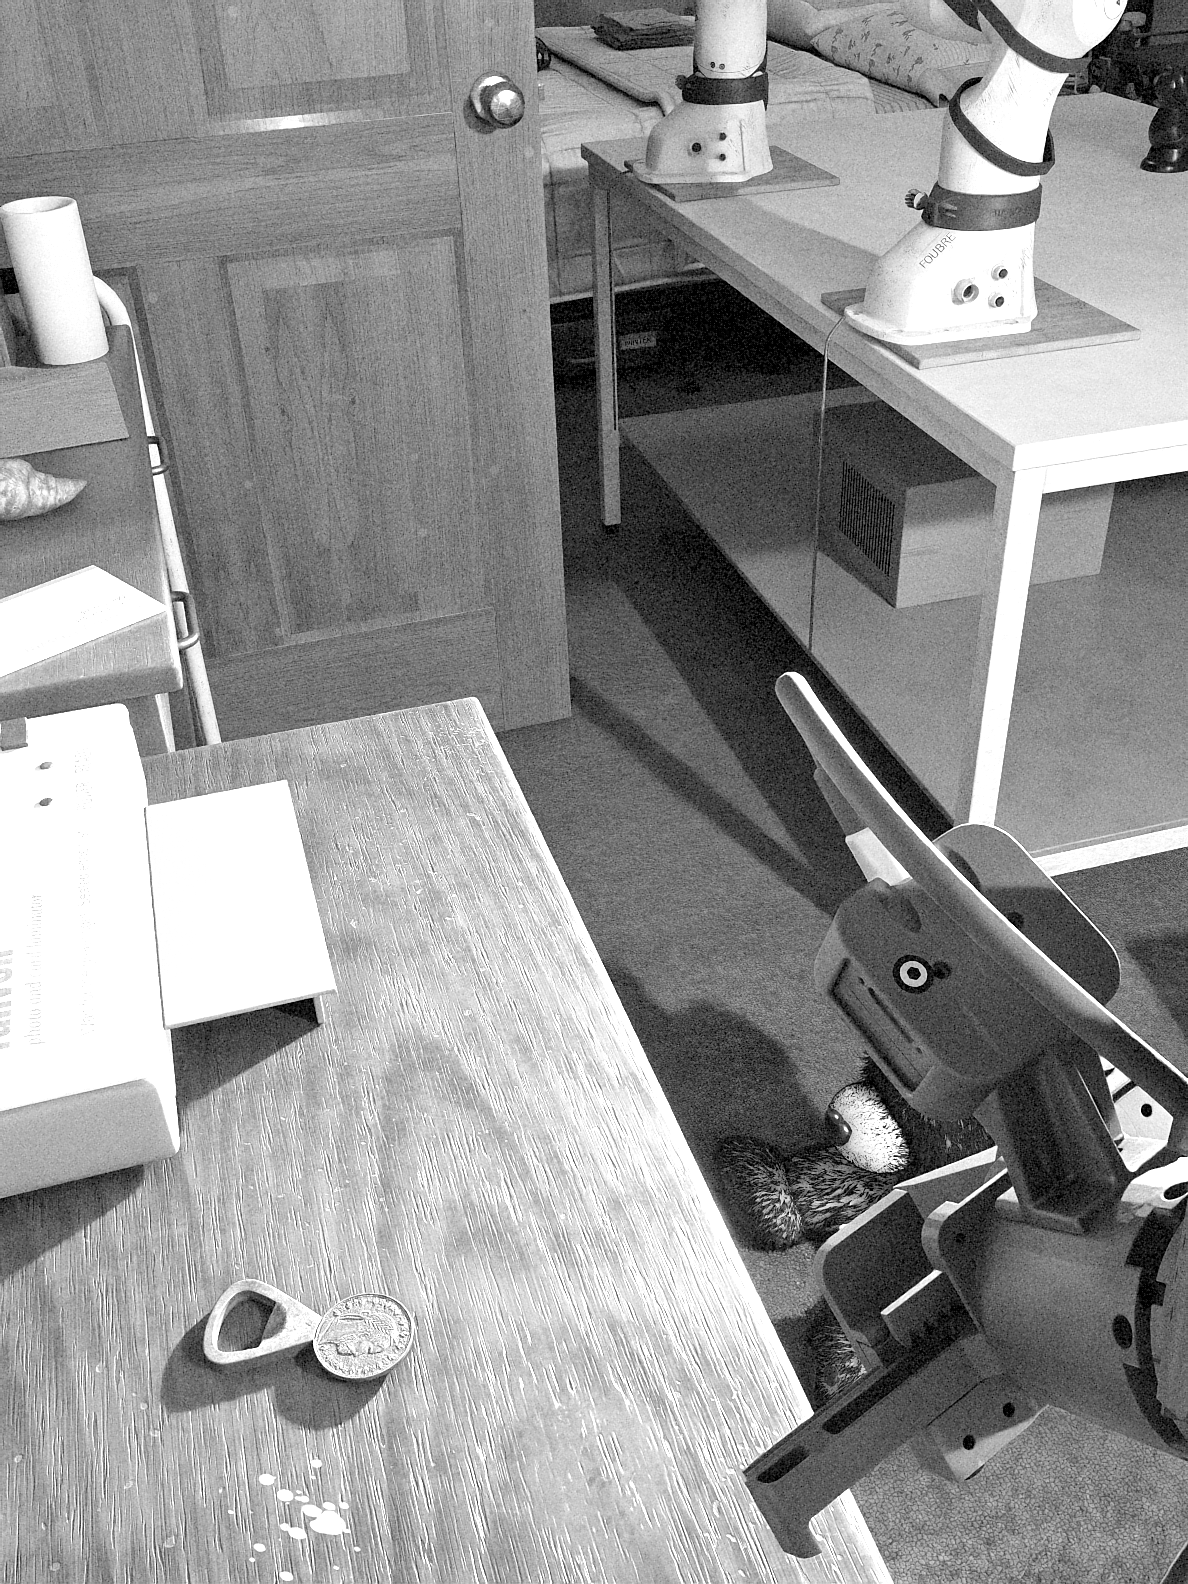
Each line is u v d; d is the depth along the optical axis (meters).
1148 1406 0.273
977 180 1.598
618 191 2.515
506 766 0.958
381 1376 0.594
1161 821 1.776
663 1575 0.525
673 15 4.276
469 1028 0.758
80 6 1.684
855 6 4.182
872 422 2.344
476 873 0.865
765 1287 1.523
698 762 2.332
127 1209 0.669
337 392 2.017
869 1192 1.516
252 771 0.963
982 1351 0.319
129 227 1.822
